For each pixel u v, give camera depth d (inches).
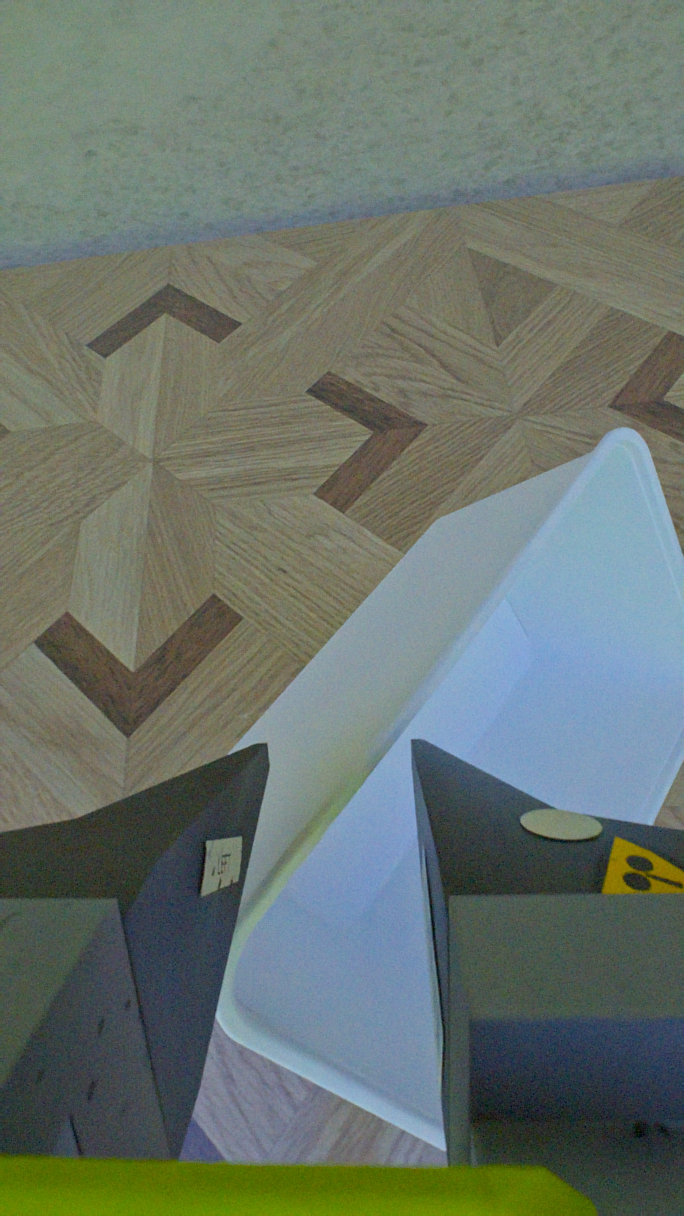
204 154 20.71
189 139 20.23
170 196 21.93
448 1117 2.11
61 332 20.04
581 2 17.69
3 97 18.61
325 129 20.32
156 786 3.25
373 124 20.31
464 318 18.64
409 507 15.50
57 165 20.59
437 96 19.69
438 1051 2.34
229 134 20.20
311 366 18.23
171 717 13.42
